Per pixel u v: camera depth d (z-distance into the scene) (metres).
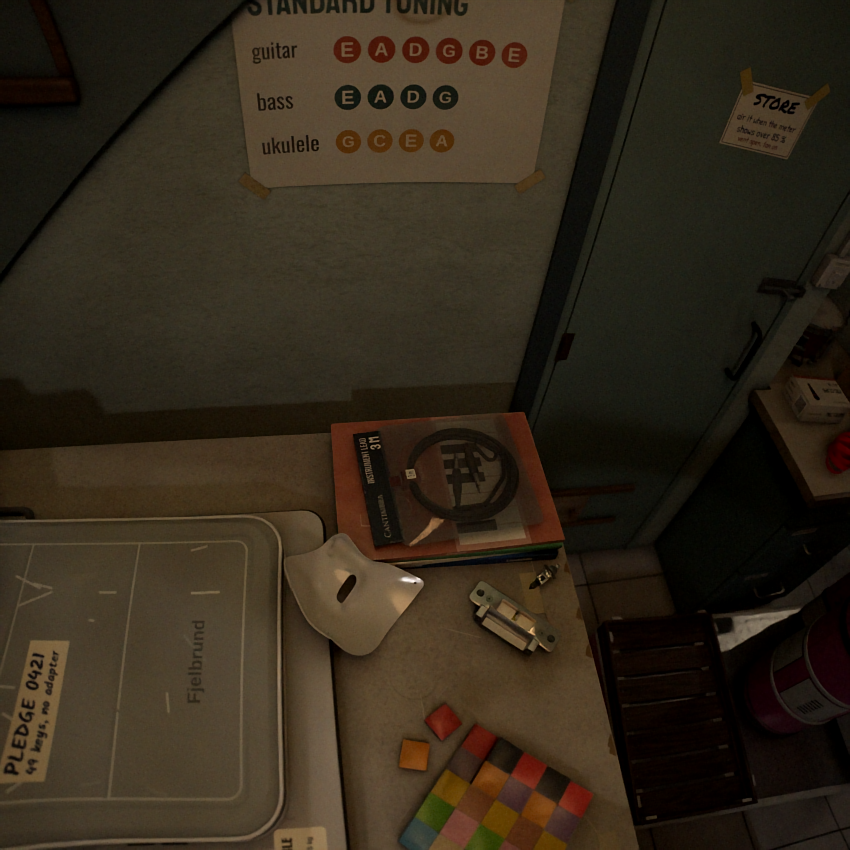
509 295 0.991
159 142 0.678
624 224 0.893
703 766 1.220
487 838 0.540
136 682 0.539
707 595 1.597
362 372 1.090
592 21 0.628
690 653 1.407
